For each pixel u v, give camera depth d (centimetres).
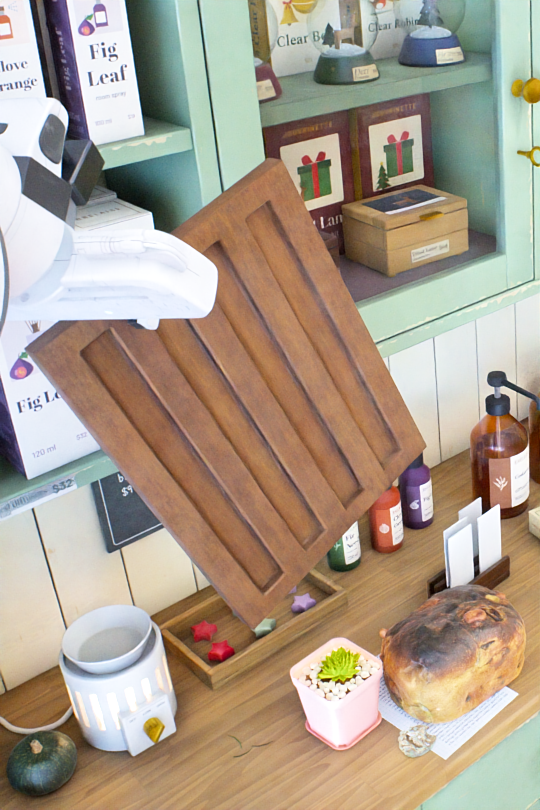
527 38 121.2
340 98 107.0
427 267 127.1
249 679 120.5
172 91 93.1
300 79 113.9
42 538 116.2
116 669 107.1
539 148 122.8
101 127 87.7
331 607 130.4
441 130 138.5
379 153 131.1
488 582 134.6
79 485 94.1
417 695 111.7
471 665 113.1
